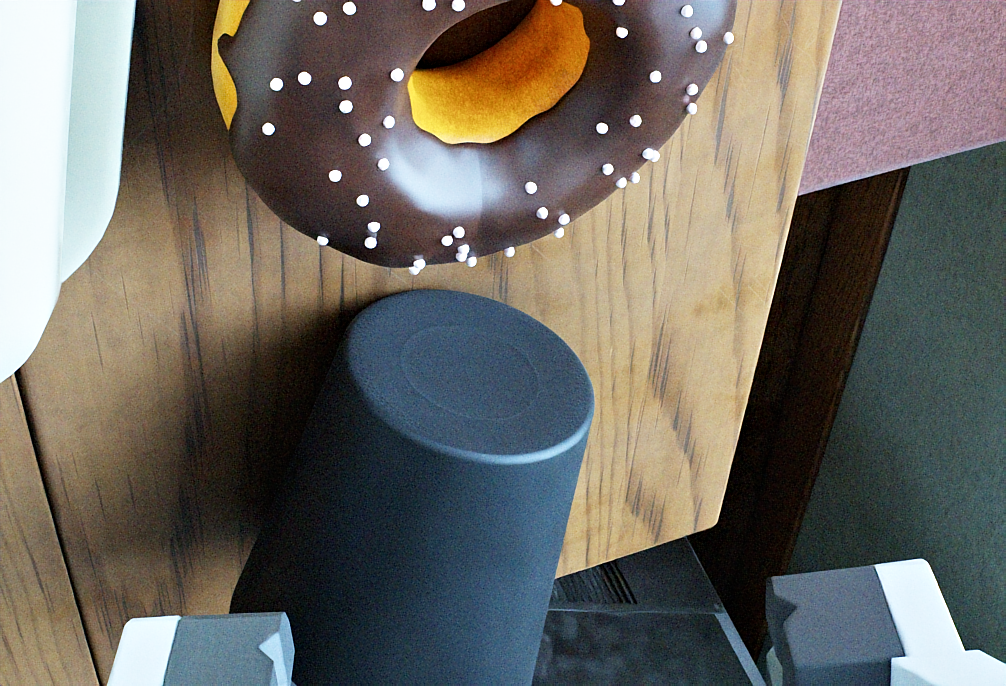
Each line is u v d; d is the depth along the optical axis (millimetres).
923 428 1794
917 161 1014
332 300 418
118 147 335
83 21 314
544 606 435
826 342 1925
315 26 305
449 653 416
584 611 1704
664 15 328
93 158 336
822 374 1955
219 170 373
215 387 425
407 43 310
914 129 986
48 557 449
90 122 330
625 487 534
